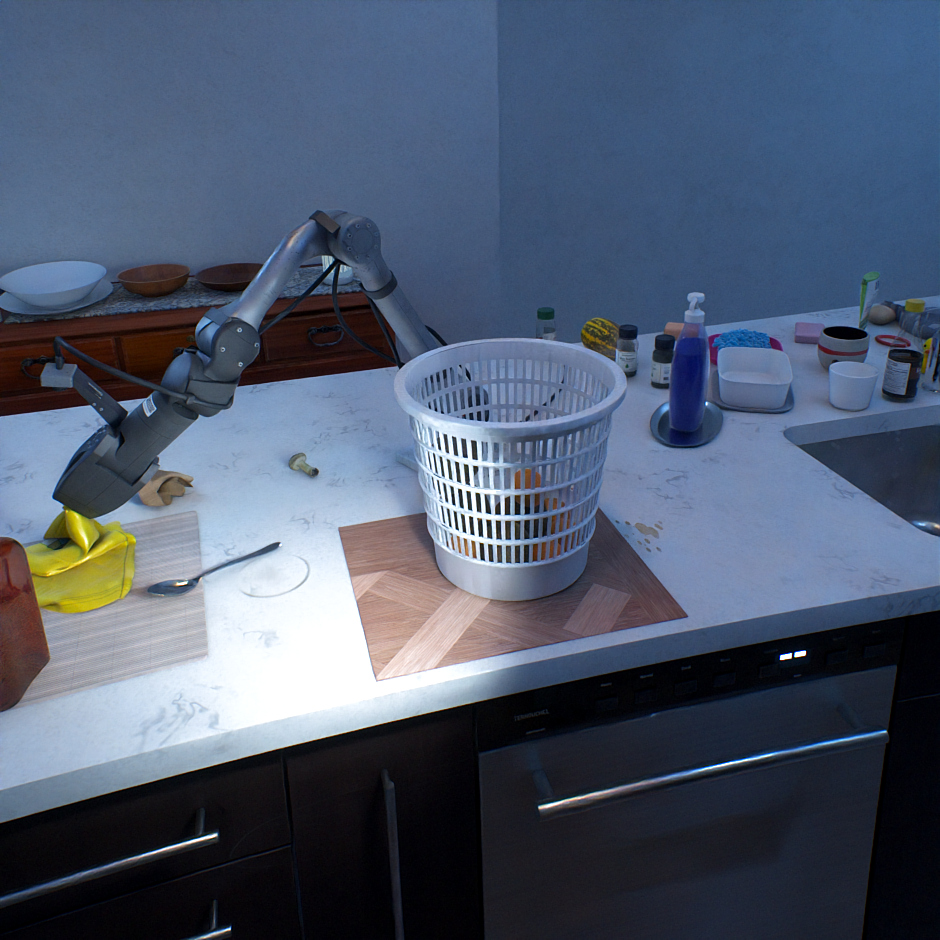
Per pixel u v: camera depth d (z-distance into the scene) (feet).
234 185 9.736
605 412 3.356
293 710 3.180
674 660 3.673
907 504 5.578
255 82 9.420
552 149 11.615
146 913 3.420
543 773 3.688
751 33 11.760
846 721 3.978
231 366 3.741
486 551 3.572
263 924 3.597
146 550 4.155
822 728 4.050
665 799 3.961
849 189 13.002
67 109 9.082
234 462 4.975
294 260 3.837
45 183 9.272
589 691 3.614
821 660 3.886
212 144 9.530
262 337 8.856
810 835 4.286
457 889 3.821
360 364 9.209
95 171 9.344
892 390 5.392
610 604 3.655
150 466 3.873
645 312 12.879
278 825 3.444
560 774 3.746
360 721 3.246
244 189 9.778
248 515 4.432
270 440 5.221
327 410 5.595
